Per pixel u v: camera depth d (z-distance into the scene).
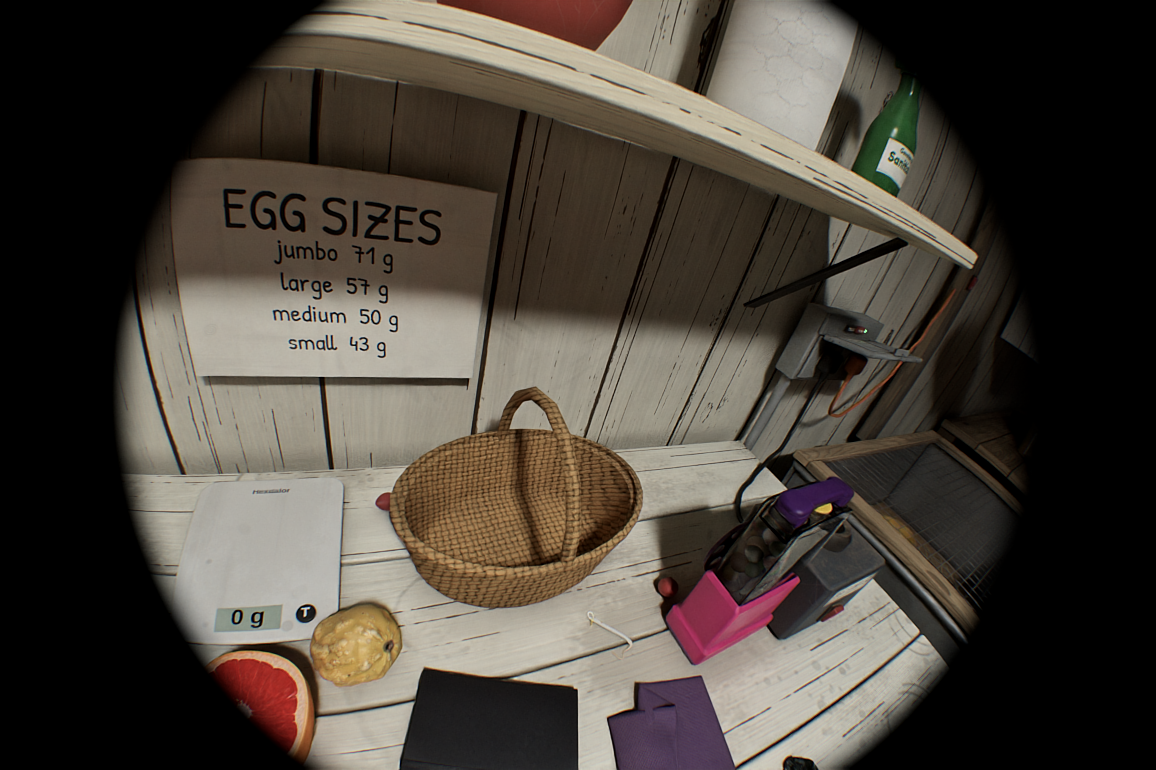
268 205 0.323
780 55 0.274
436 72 0.216
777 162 0.249
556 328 0.542
